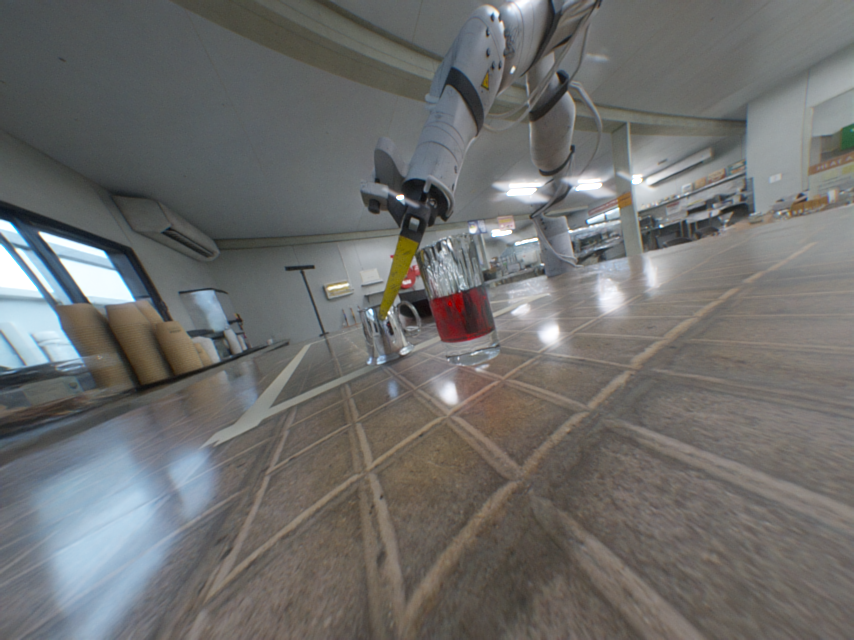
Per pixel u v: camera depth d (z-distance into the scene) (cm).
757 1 253.6
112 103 157.2
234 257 336.8
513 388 11.8
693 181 703.1
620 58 235.8
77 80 147.5
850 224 31.3
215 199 243.9
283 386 28.4
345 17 136.1
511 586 5.0
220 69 145.6
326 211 316.4
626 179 337.7
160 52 138.0
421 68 160.8
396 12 140.5
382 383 18.4
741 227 194.8
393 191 29.4
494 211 562.3
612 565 5.0
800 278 18.0
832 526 5.4
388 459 9.3
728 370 9.8
